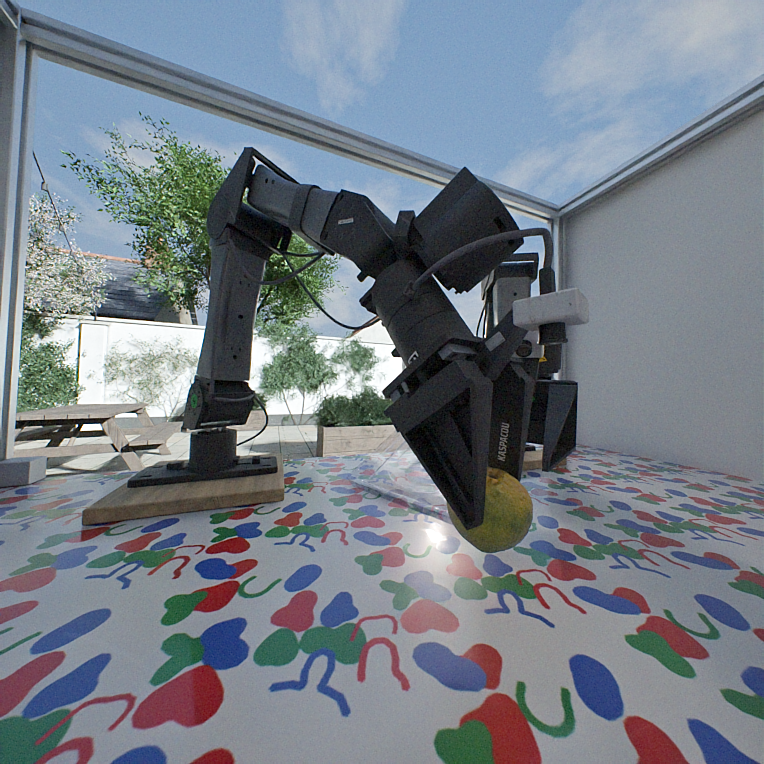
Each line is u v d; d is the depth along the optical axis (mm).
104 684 148
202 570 239
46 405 5387
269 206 338
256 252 412
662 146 638
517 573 244
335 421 3806
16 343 442
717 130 570
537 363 319
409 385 213
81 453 2790
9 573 231
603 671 160
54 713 135
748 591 227
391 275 237
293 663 161
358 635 180
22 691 144
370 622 190
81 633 178
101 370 5700
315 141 618
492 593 219
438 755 122
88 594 210
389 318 237
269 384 6919
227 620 190
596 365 787
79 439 5016
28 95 449
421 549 277
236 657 164
